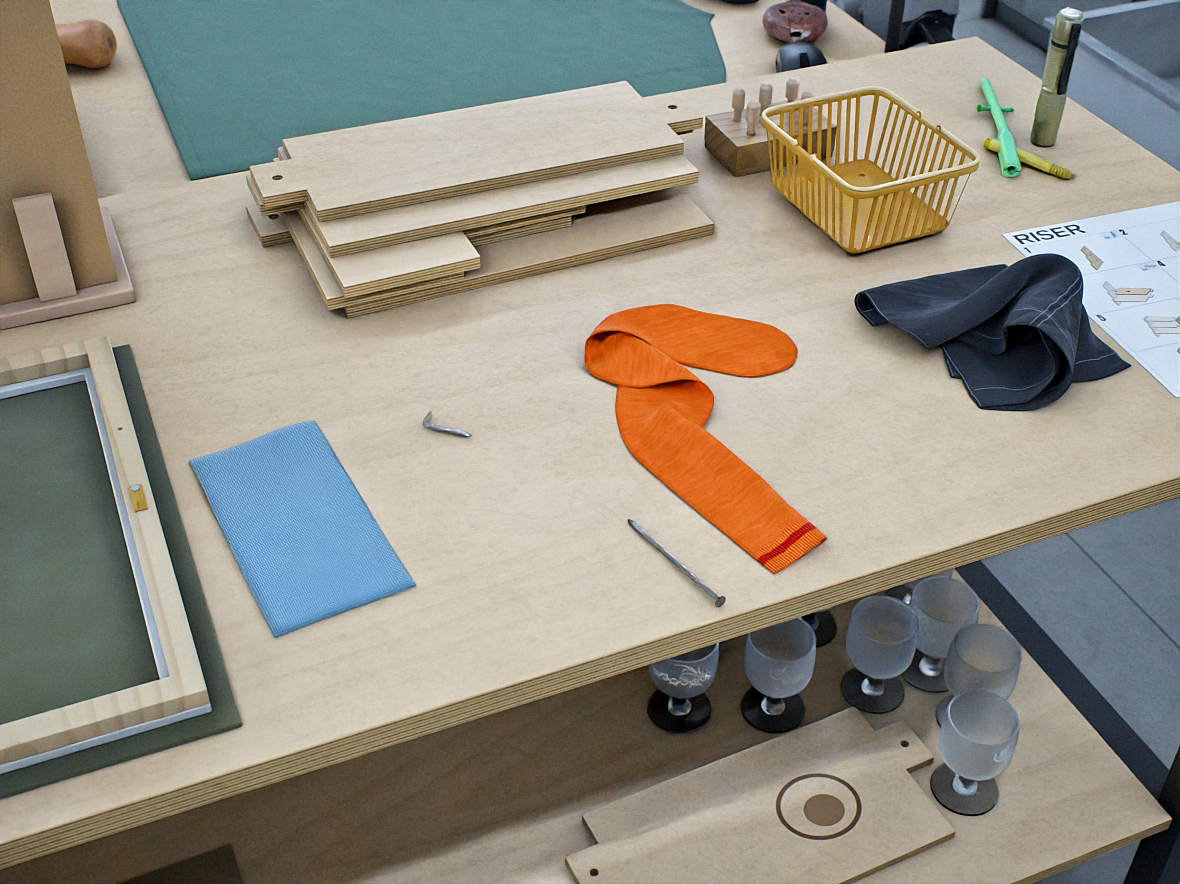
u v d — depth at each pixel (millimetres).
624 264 1288
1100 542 2326
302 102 1699
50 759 853
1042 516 1032
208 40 1833
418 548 1002
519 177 1297
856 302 1228
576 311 1230
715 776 1576
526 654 926
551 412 1121
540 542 1007
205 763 857
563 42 1835
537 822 1543
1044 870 1502
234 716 880
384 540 1005
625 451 1085
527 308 1233
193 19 1883
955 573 1841
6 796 835
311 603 955
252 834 1528
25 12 1109
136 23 1870
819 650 1737
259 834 1528
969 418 1119
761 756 1598
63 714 853
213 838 1524
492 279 1256
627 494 1047
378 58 1795
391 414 1118
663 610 957
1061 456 1084
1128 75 3071
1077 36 1382
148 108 1695
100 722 851
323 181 1279
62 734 844
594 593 969
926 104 1538
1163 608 2212
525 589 971
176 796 847
